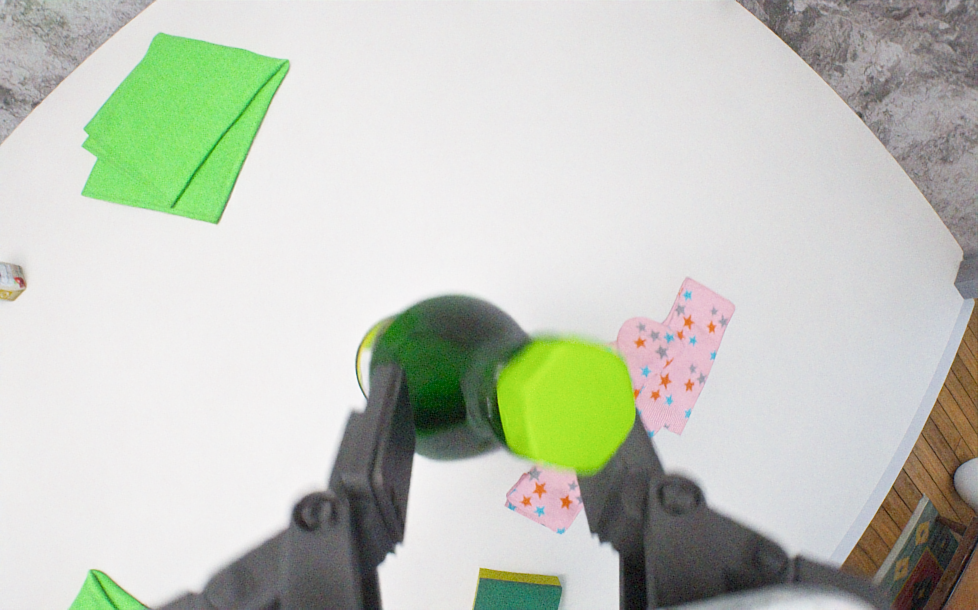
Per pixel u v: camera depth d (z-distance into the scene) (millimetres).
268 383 349
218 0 425
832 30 392
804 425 369
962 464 1161
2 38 299
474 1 435
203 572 311
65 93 392
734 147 418
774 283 393
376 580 69
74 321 344
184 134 373
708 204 403
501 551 336
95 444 324
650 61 432
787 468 360
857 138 440
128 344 345
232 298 360
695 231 396
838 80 435
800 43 442
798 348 382
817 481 359
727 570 56
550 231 387
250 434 340
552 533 341
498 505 343
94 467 319
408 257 376
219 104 379
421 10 429
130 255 360
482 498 344
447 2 433
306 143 391
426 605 322
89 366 337
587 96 416
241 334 355
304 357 356
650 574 54
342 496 65
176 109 380
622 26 440
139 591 300
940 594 914
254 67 389
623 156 406
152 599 300
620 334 369
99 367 338
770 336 383
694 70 435
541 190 394
